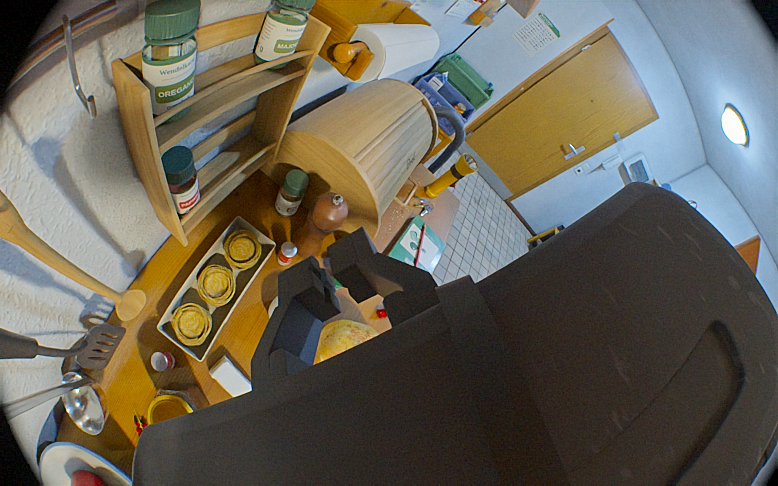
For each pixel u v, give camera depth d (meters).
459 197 2.344
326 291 0.086
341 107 0.407
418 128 0.538
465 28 1.031
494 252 2.384
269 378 0.056
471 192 2.507
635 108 1.440
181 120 0.141
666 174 1.663
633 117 1.508
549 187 2.513
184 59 0.096
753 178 0.531
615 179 2.050
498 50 1.333
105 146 0.104
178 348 0.269
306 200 0.458
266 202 0.432
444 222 0.706
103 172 0.116
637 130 1.576
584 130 1.868
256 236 0.391
